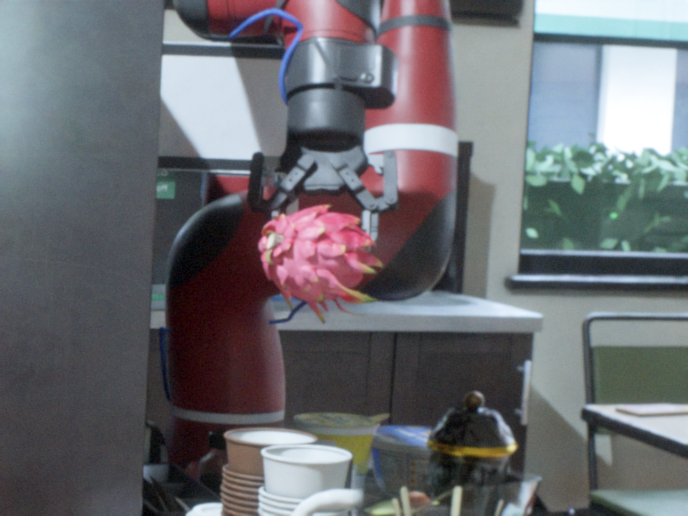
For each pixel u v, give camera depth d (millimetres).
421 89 2130
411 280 2104
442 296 4099
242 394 2198
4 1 1616
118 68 1645
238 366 2192
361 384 3733
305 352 3699
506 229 4324
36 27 1625
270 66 2185
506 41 4262
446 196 2121
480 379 3785
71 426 1680
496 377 3792
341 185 1782
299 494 1512
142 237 1670
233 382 2194
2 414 1666
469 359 3774
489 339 3773
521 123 4297
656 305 4431
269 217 1789
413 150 2117
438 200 2112
